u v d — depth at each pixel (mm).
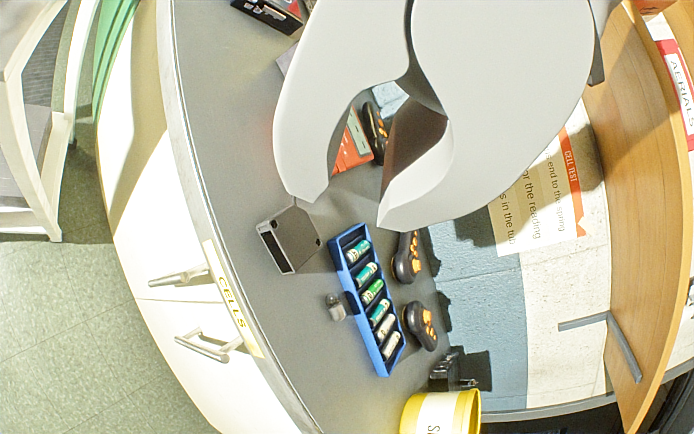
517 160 61
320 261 268
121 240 524
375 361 295
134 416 520
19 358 234
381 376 298
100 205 649
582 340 416
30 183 179
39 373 284
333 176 329
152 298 462
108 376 510
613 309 346
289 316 214
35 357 295
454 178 73
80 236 565
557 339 453
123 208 430
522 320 495
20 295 313
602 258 370
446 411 291
